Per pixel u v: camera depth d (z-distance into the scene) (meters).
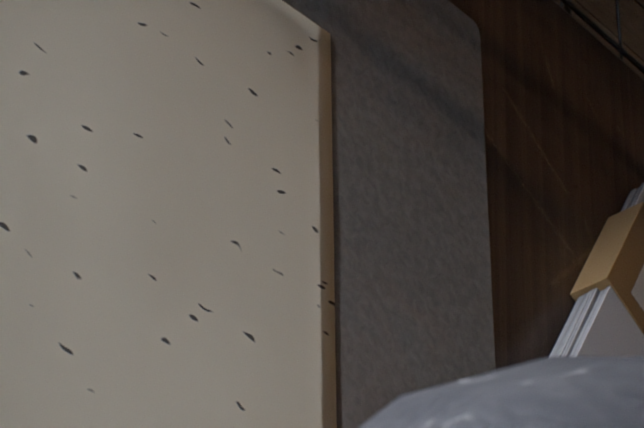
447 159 0.799
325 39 0.760
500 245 0.818
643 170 0.961
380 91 0.779
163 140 0.652
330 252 0.704
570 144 0.909
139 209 0.627
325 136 0.732
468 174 0.808
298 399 0.654
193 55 0.685
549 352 0.814
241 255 0.661
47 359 0.566
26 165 0.593
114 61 0.648
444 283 0.759
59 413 0.561
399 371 0.709
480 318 0.769
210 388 0.620
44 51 0.621
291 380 0.655
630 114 0.976
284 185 0.698
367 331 0.703
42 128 0.606
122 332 0.597
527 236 0.840
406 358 0.716
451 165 0.800
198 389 0.615
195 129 0.669
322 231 0.705
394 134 0.774
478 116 0.836
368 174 0.747
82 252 0.597
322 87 0.745
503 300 0.801
